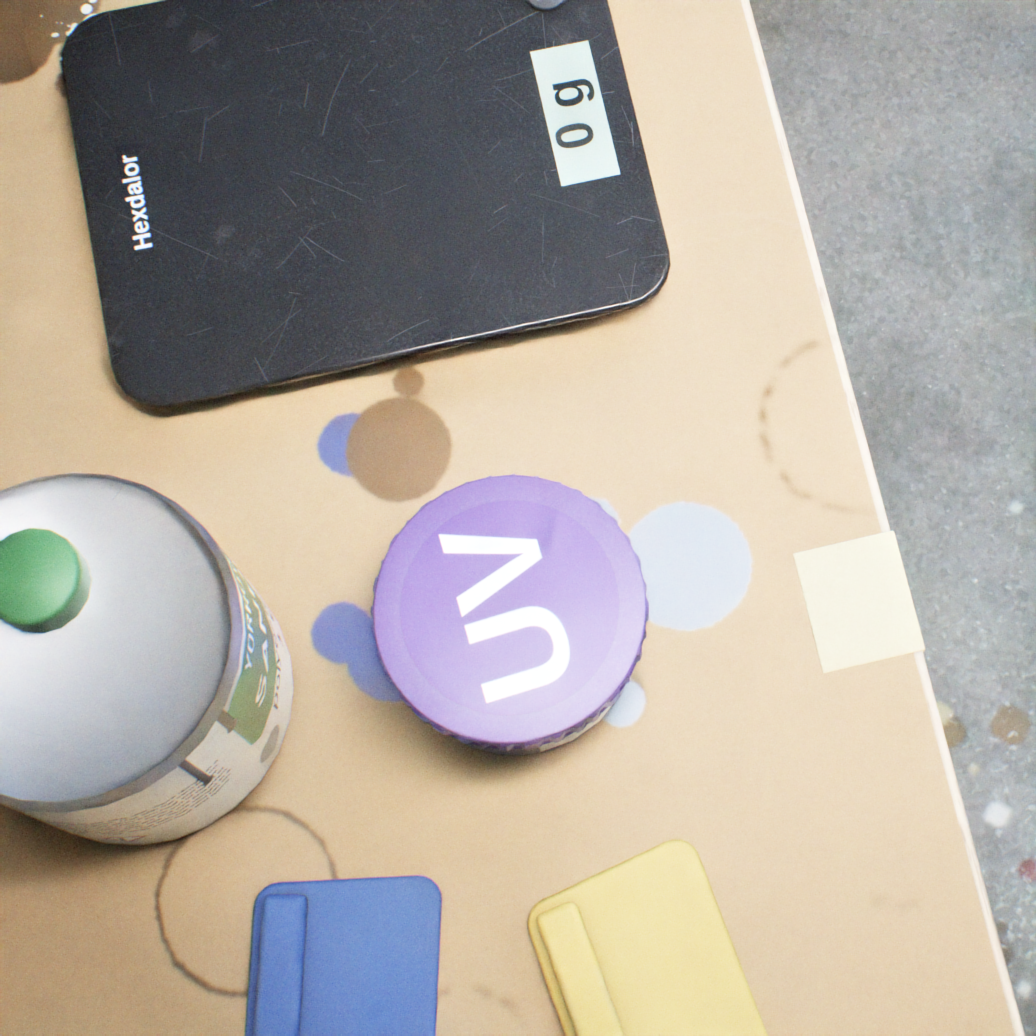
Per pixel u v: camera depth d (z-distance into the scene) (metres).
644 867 0.827
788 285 0.905
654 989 0.814
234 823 0.829
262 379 0.863
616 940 0.819
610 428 0.883
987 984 0.826
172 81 0.898
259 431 0.875
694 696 0.853
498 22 0.914
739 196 0.916
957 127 1.913
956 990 0.825
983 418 1.835
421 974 0.812
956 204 1.891
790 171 0.922
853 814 0.842
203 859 0.825
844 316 1.855
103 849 0.824
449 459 0.876
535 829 0.834
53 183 0.901
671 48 0.934
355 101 0.900
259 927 0.814
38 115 0.910
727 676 0.856
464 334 0.873
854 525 0.876
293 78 0.901
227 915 0.819
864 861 0.837
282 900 0.810
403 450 0.875
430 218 0.886
